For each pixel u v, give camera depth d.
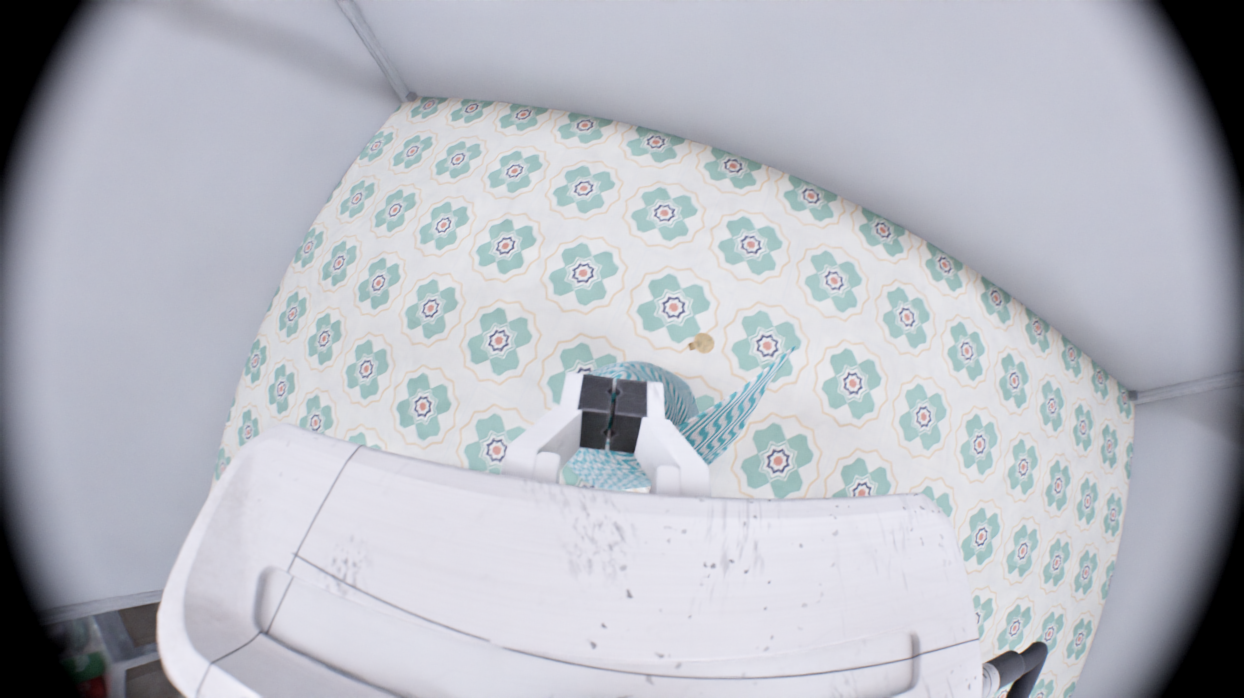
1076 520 0.337
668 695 0.053
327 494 0.070
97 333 0.240
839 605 0.064
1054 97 0.179
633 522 0.079
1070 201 0.251
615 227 0.549
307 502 0.067
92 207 0.191
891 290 0.487
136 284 0.294
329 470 0.075
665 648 0.058
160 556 0.365
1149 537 0.237
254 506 0.061
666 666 0.057
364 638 0.051
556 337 0.515
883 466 0.429
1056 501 0.358
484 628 0.057
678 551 0.074
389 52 0.563
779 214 0.532
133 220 0.260
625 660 0.056
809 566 0.072
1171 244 0.161
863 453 0.437
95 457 0.247
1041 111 0.203
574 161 0.589
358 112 0.609
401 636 0.054
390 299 0.559
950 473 0.411
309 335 0.563
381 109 0.660
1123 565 0.267
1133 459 0.327
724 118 0.504
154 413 0.365
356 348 0.544
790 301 0.498
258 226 0.508
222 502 0.056
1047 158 0.238
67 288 0.183
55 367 0.179
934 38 0.227
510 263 0.550
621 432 0.119
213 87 0.296
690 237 0.534
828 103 0.390
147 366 0.341
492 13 0.434
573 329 0.515
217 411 0.516
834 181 0.510
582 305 0.523
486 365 0.514
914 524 0.079
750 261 0.517
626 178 0.570
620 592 0.066
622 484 0.348
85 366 0.226
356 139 0.642
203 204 0.376
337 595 0.055
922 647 0.053
